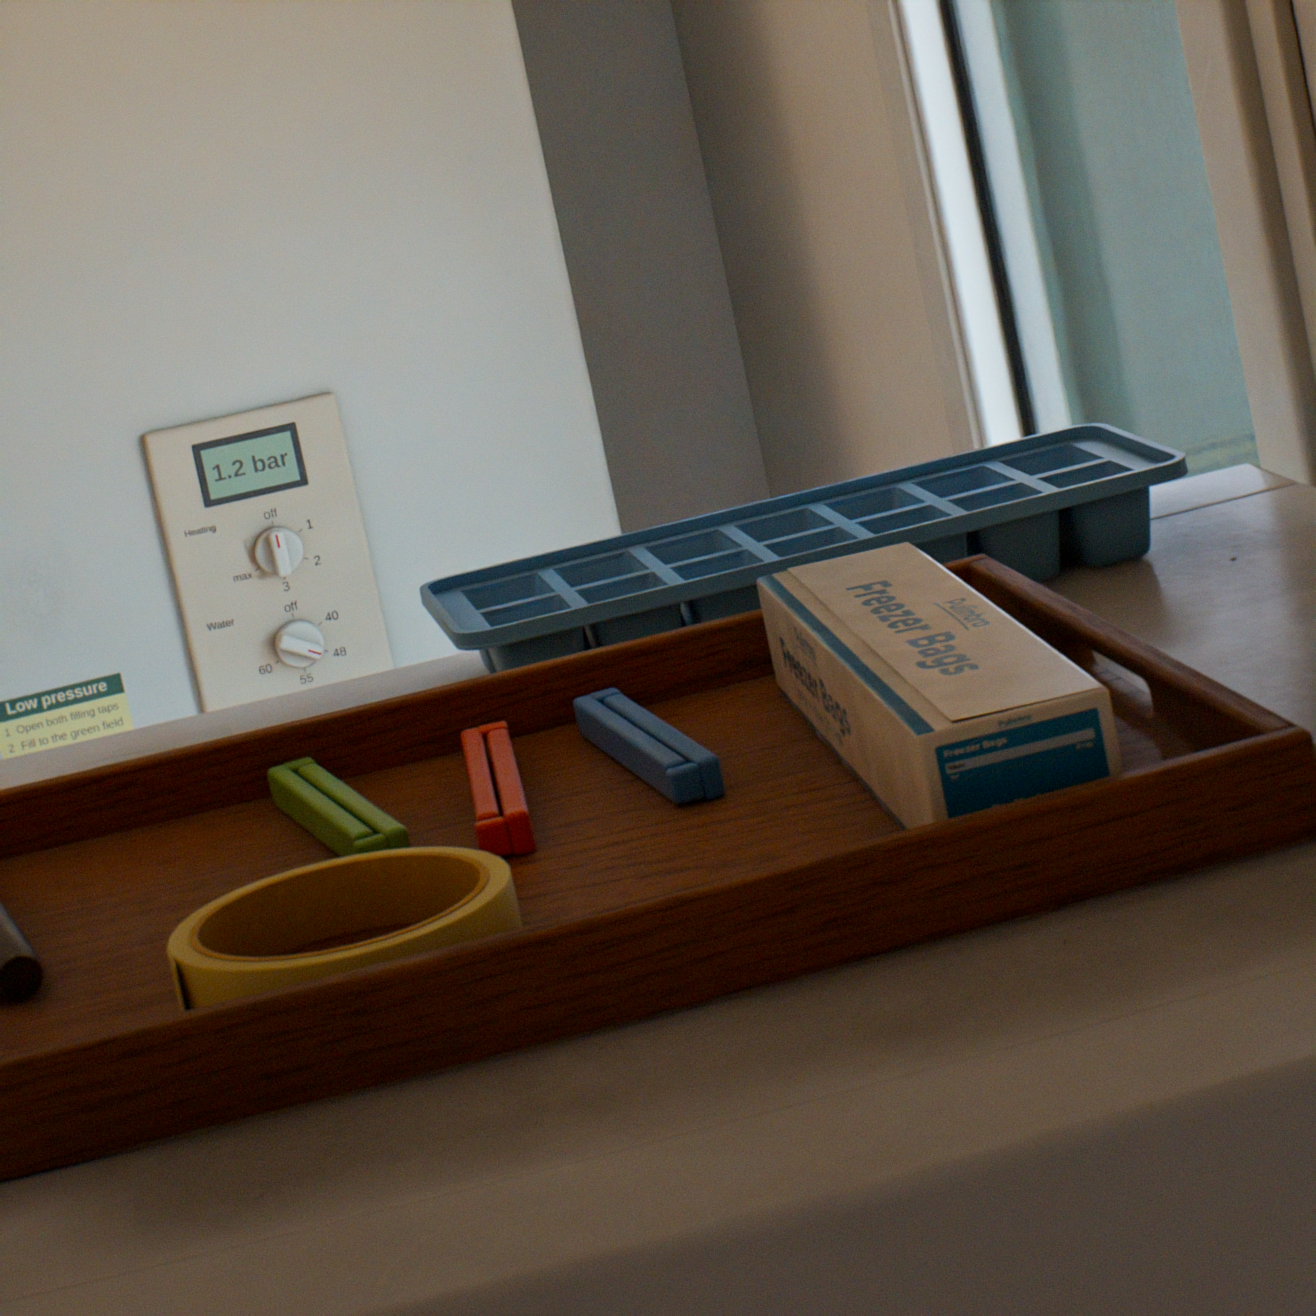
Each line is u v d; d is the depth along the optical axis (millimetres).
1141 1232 699
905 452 2106
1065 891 835
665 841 939
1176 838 840
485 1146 756
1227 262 1376
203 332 2145
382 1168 754
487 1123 770
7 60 2116
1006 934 828
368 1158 762
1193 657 1049
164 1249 730
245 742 1074
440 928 838
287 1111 799
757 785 977
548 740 1078
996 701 865
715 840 931
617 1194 711
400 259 2164
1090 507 1184
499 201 2173
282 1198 748
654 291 2560
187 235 2140
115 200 2131
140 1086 795
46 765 1214
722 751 1022
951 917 830
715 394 2572
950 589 1001
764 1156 716
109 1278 718
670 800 980
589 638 1185
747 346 2543
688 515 2573
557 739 1077
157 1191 767
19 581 2132
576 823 975
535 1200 717
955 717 857
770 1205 689
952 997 792
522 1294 677
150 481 2143
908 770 873
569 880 921
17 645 2134
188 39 2135
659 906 816
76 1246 741
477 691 1087
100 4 2124
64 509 2135
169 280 2139
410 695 1086
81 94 2125
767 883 821
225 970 837
